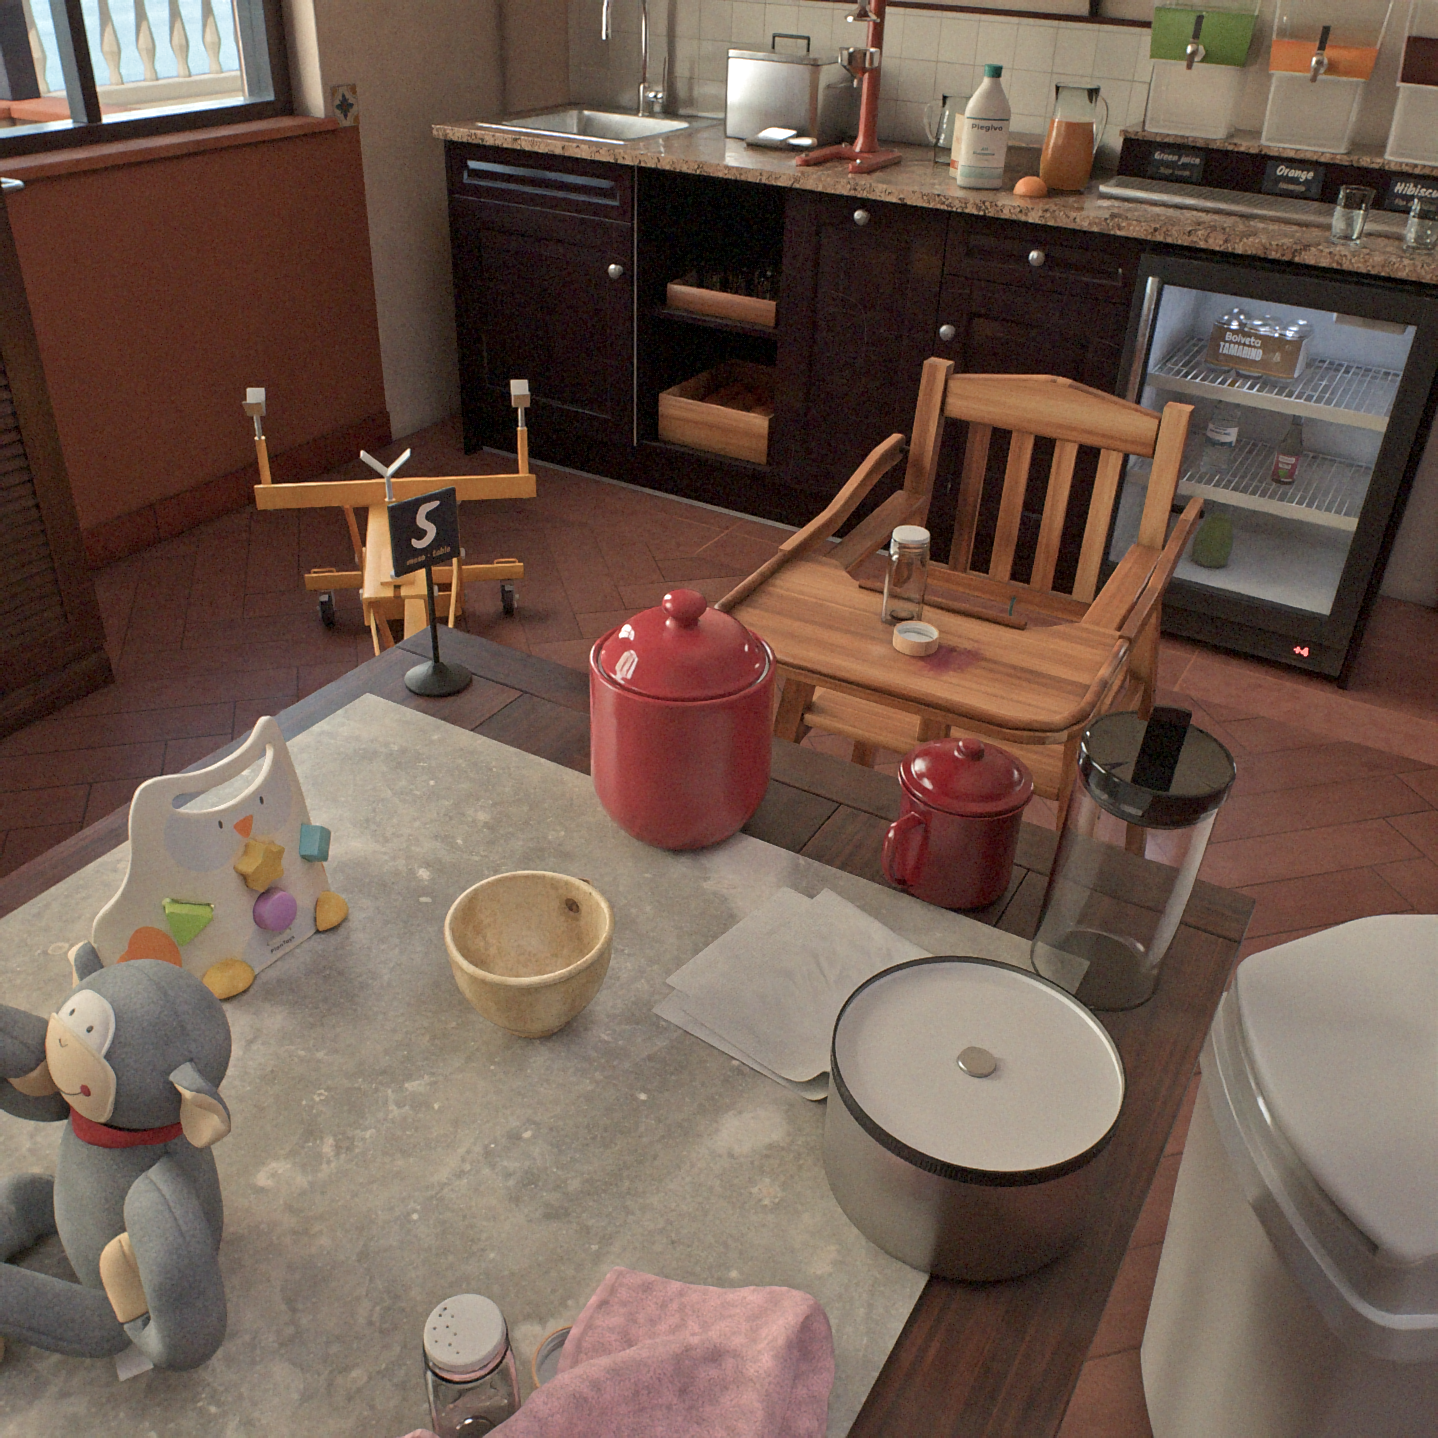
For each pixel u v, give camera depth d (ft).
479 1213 2.713
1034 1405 2.407
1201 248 9.058
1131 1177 2.853
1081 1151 2.495
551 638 9.909
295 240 11.436
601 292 11.393
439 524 4.252
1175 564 5.289
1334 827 8.204
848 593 5.059
